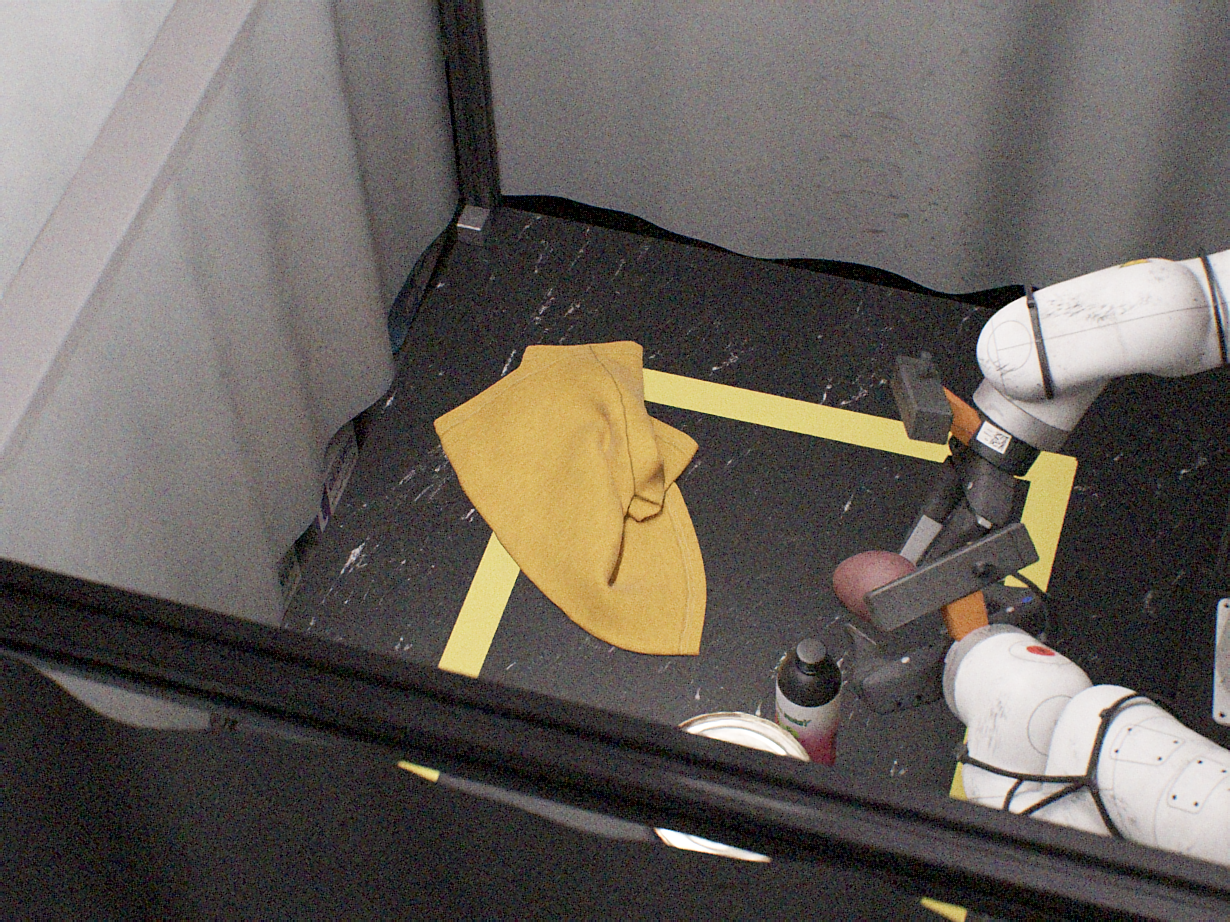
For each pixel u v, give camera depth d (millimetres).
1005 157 2294
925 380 1882
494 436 2339
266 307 2062
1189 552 2252
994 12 2145
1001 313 1813
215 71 1123
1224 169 2227
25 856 1095
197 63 1124
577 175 2508
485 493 2310
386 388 2394
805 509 2295
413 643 2220
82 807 1042
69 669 975
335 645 950
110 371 1797
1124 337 1747
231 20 1140
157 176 1085
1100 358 1759
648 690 2182
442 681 938
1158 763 1503
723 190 2431
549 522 2275
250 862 1013
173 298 1842
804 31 2237
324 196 2138
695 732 922
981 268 2420
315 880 1019
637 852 901
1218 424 2339
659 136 2414
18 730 1003
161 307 1829
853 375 2390
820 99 2304
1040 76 2214
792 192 2406
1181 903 873
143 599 966
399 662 944
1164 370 1769
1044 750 1638
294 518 2271
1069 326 1770
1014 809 1624
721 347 2416
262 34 1950
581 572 2223
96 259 1053
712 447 2343
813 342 2416
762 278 2469
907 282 3415
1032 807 1586
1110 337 1751
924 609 1711
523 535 2277
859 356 2404
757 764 912
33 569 976
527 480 2309
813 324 2430
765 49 2262
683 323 2436
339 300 2246
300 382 2198
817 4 2210
